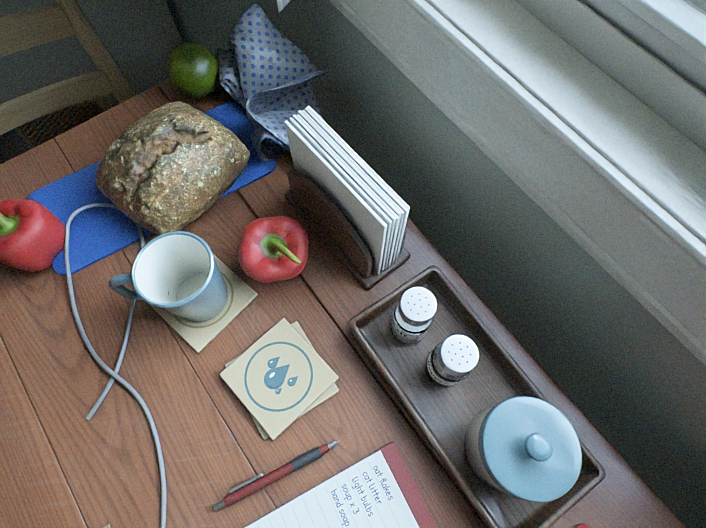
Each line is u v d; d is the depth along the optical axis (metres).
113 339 0.536
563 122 0.402
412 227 0.589
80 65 1.312
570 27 0.422
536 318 0.638
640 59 0.386
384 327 0.531
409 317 0.445
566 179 0.421
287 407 0.496
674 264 0.376
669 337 0.446
